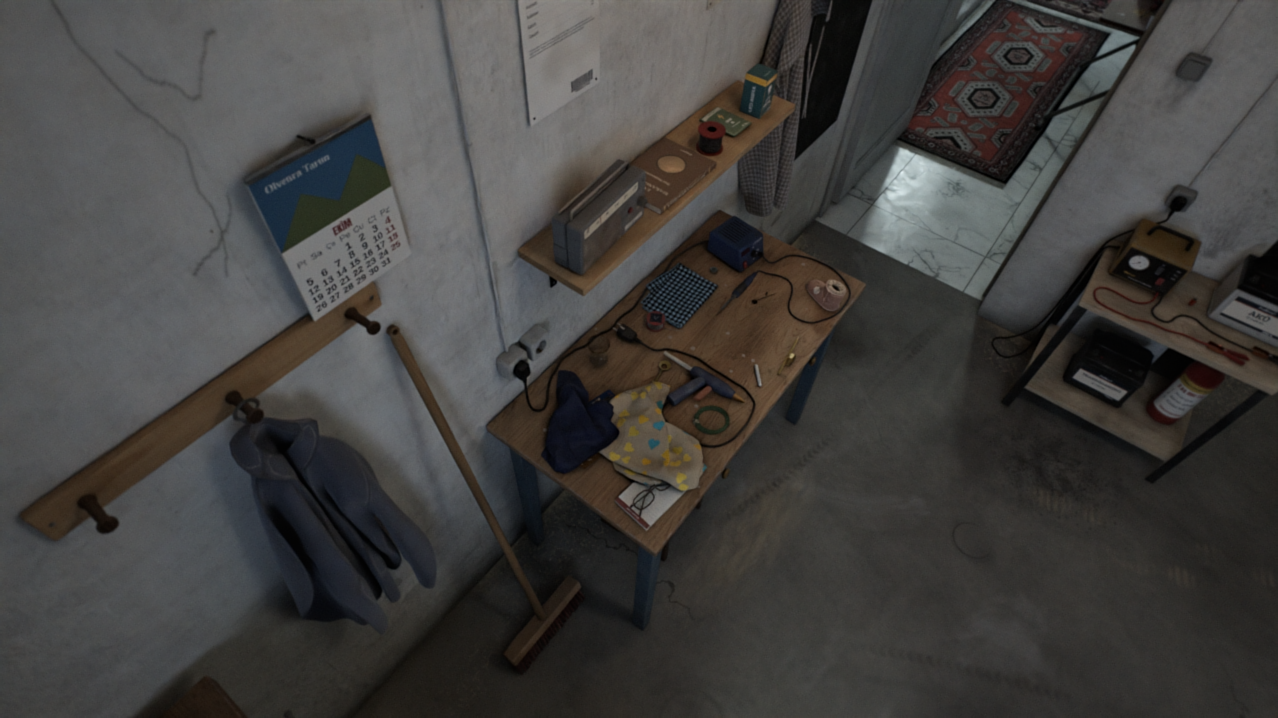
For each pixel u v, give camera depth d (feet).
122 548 3.501
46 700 3.599
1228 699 7.058
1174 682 7.142
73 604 3.431
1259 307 7.195
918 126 13.174
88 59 2.369
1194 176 7.461
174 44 2.558
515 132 4.343
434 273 4.391
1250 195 7.254
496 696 6.840
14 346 2.630
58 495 3.015
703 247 7.329
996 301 9.903
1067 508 8.330
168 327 3.104
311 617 5.106
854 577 7.712
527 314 5.560
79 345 2.826
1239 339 7.397
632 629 7.282
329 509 4.336
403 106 3.541
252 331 3.482
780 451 8.682
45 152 2.402
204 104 2.751
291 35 2.893
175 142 2.734
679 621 7.350
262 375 3.587
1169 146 7.434
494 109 4.086
